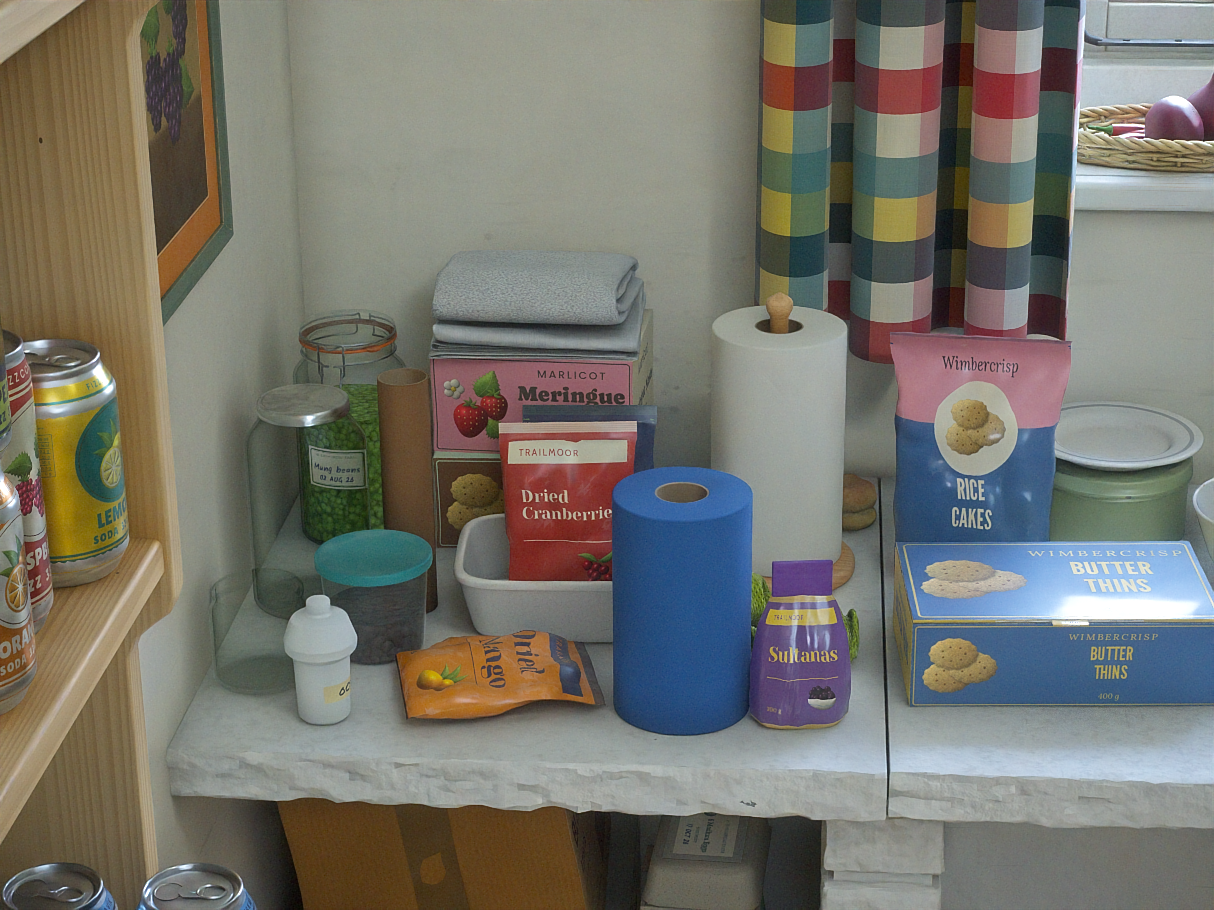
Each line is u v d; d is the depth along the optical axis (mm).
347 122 2522
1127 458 2425
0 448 1100
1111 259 2506
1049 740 2081
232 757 2083
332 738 2098
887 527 2493
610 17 2459
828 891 2115
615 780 2059
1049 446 2295
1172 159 2464
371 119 2518
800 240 2392
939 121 2361
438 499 2436
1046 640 2111
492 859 2333
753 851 2316
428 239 2560
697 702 2083
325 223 2563
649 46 2467
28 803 1394
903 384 2324
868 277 2391
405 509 2275
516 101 2499
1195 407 2556
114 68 1233
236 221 2291
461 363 2395
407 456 2256
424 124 2516
